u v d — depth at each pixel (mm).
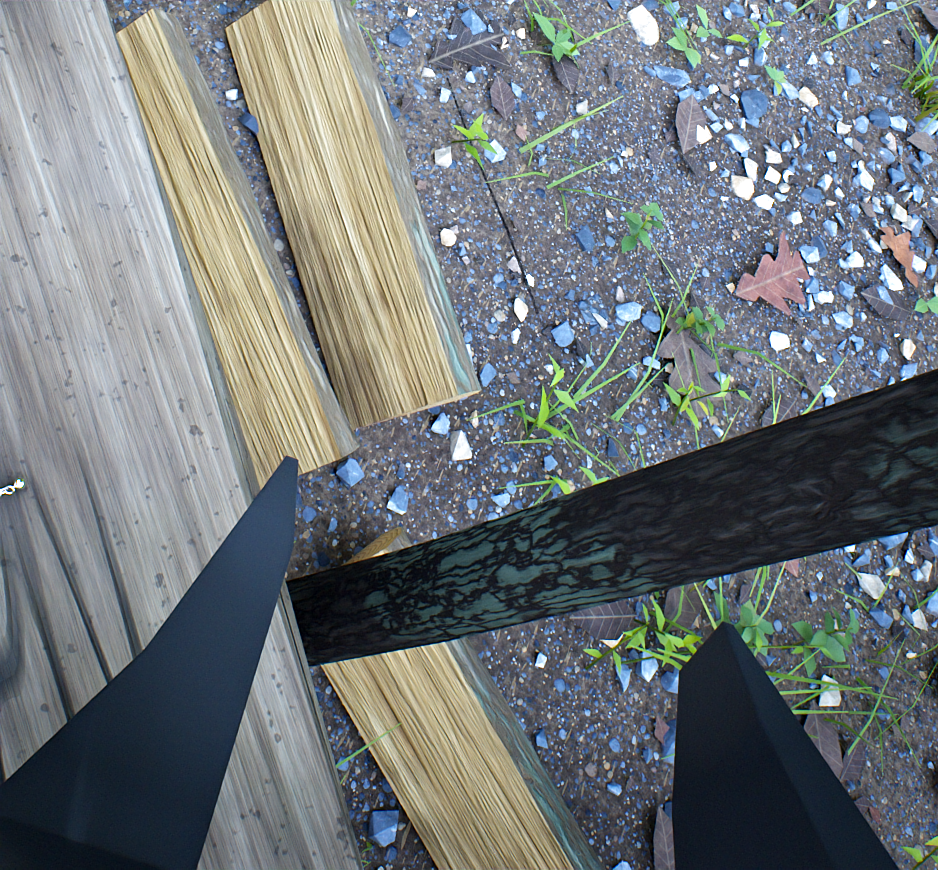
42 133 357
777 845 140
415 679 975
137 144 369
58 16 374
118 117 370
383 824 980
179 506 333
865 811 1193
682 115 1435
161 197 367
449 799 974
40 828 97
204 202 1043
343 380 1101
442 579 500
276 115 1162
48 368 332
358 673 993
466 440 1151
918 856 1155
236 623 125
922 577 1332
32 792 100
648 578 415
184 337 352
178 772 107
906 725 1251
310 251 1130
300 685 329
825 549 366
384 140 1117
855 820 140
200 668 118
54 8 375
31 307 336
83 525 320
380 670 985
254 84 1178
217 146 1047
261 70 1175
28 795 99
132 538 325
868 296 1460
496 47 1355
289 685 328
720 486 382
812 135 1534
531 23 1388
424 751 978
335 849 317
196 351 352
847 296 1450
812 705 1204
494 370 1191
